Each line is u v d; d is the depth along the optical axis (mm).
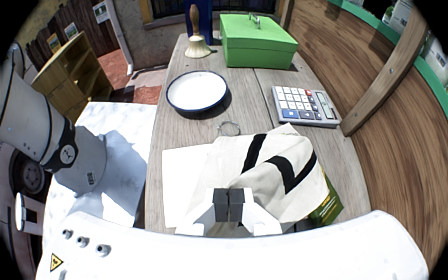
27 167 541
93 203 244
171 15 1134
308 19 303
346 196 218
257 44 297
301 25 351
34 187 616
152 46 1364
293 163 151
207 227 86
